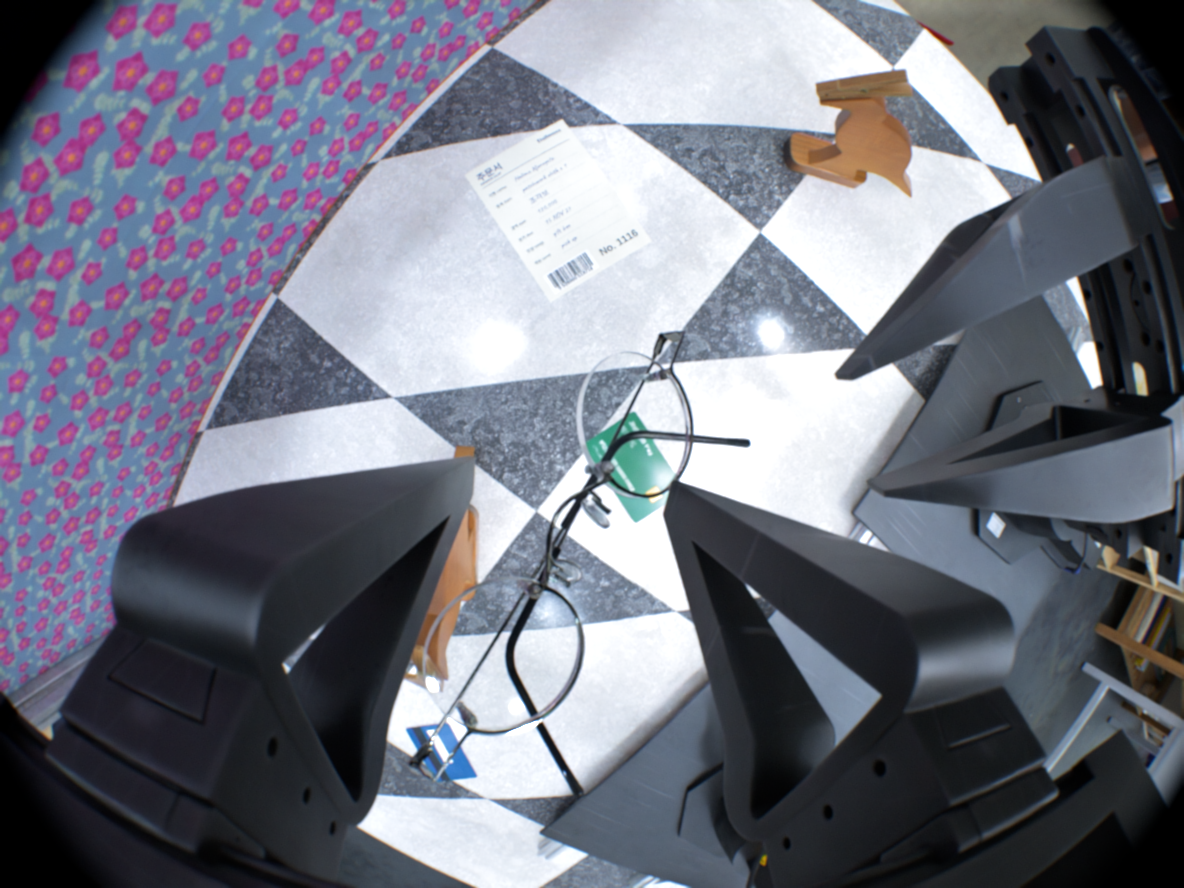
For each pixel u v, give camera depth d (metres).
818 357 0.419
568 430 0.415
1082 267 0.056
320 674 0.061
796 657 0.426
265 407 0.397
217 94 0.179
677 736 0.430
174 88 0.146
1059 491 0.068
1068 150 0.624
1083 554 0.365
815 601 0.057
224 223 0.268
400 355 0.400
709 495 0.097
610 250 0.399
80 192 0.131
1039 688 1.425
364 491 0.062
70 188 0.122
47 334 0.158
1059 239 0.057
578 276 0.400
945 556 0.425
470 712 0.085
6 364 0.130
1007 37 0.557
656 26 0.371
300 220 0.351
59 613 0.254
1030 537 0.423
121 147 0.140
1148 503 0.056
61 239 0.136
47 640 0.238
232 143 0.221
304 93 0.244
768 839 0.054
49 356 0.167
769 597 0.067
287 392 0.397
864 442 0.431
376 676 0.063
